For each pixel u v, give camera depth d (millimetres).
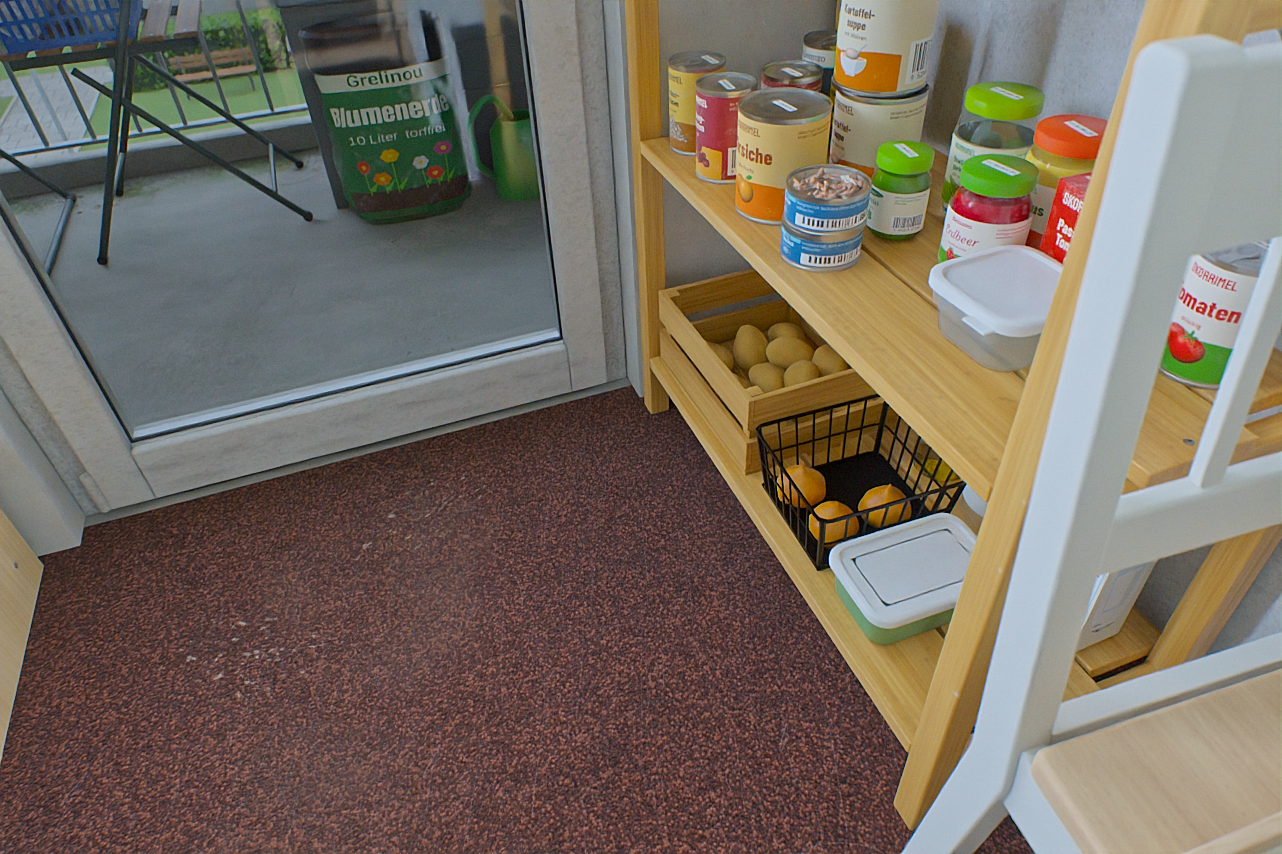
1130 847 451
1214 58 306
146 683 1082
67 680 1090
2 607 1102
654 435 1415
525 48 1139
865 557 965
